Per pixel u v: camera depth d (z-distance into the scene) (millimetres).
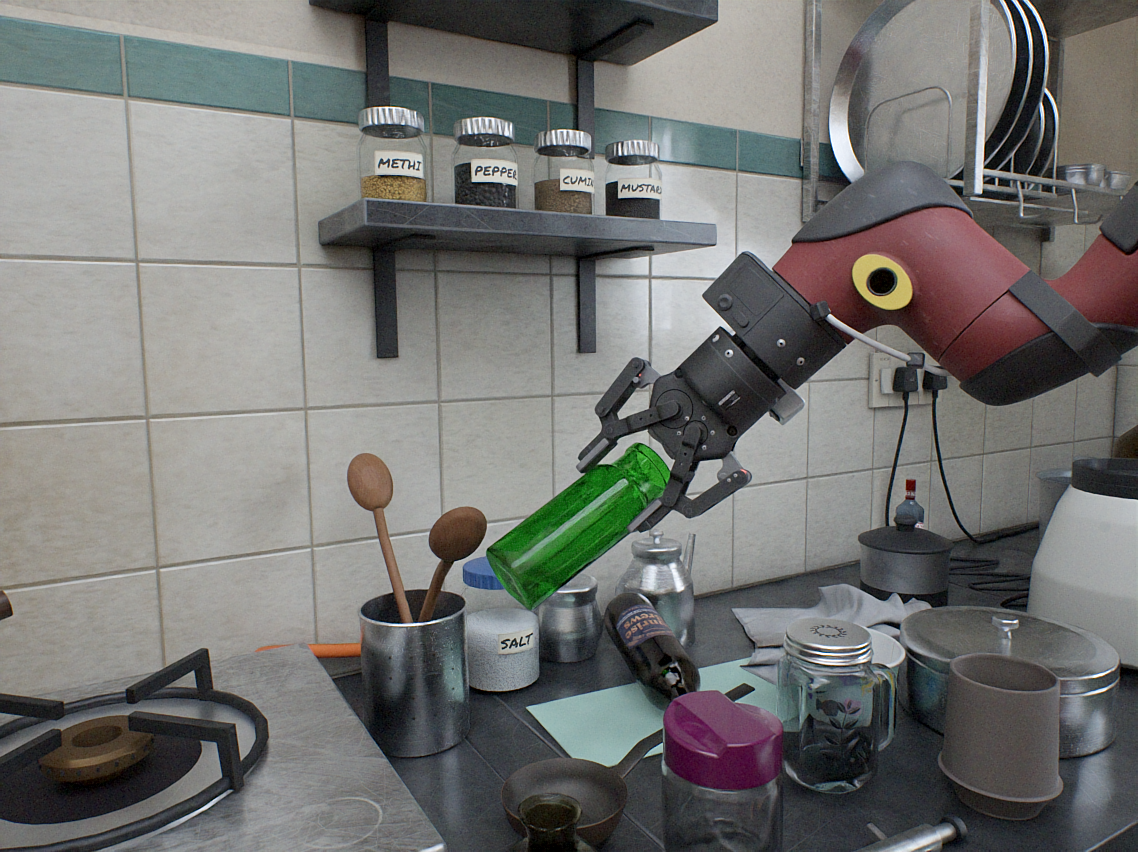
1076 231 1570
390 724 728
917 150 1095
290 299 844
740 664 924
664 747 574
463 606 786
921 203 553
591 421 1045
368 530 908
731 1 1104
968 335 540
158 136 770
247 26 804
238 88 801
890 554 1081
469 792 674
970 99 957
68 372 750
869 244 565
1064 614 925
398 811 503
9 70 708
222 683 692
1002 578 1239
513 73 952
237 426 828
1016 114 989
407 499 928
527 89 963
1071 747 715
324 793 523
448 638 735
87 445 763
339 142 855
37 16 718
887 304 555
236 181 808
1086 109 1558
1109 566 889
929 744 744
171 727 529
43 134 724
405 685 722
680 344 1107
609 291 1041
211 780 535
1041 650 768
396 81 880
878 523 1348
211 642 834
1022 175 1012
